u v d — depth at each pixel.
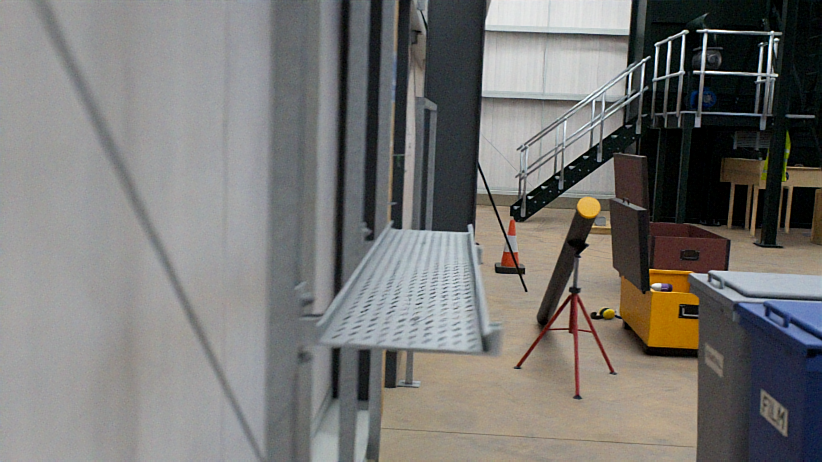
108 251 1.075
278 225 1.140
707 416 3.035
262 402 2.039
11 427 0.853
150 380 1.252
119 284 1.116
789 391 2.287
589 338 5.650
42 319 0.908
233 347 1.734
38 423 0.910
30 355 0.886
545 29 15.301
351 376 1.991
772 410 2.409
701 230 7.482
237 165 1.699
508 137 15.790
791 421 2.275
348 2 3.104
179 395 1.393
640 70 13.950
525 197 12.964
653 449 3.667
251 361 1.902
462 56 6.300
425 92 6.262
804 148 13.624
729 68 13.539
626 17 15.375
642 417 4.084
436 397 4.267
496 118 15.759
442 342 1.047
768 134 11.493
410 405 4.127
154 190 1.231
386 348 1.153
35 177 0.878
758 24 11.741
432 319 1.172
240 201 1.736
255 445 1.537
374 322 1.140
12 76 0.824
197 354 1.484
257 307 1.937
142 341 1.212
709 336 3.006
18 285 0.854
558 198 15.683
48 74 0.896
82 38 0.974
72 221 0.969
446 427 3.839
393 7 2.656
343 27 3.117
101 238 1.052
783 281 2.926
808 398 2.177
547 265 8.766
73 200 0.969
